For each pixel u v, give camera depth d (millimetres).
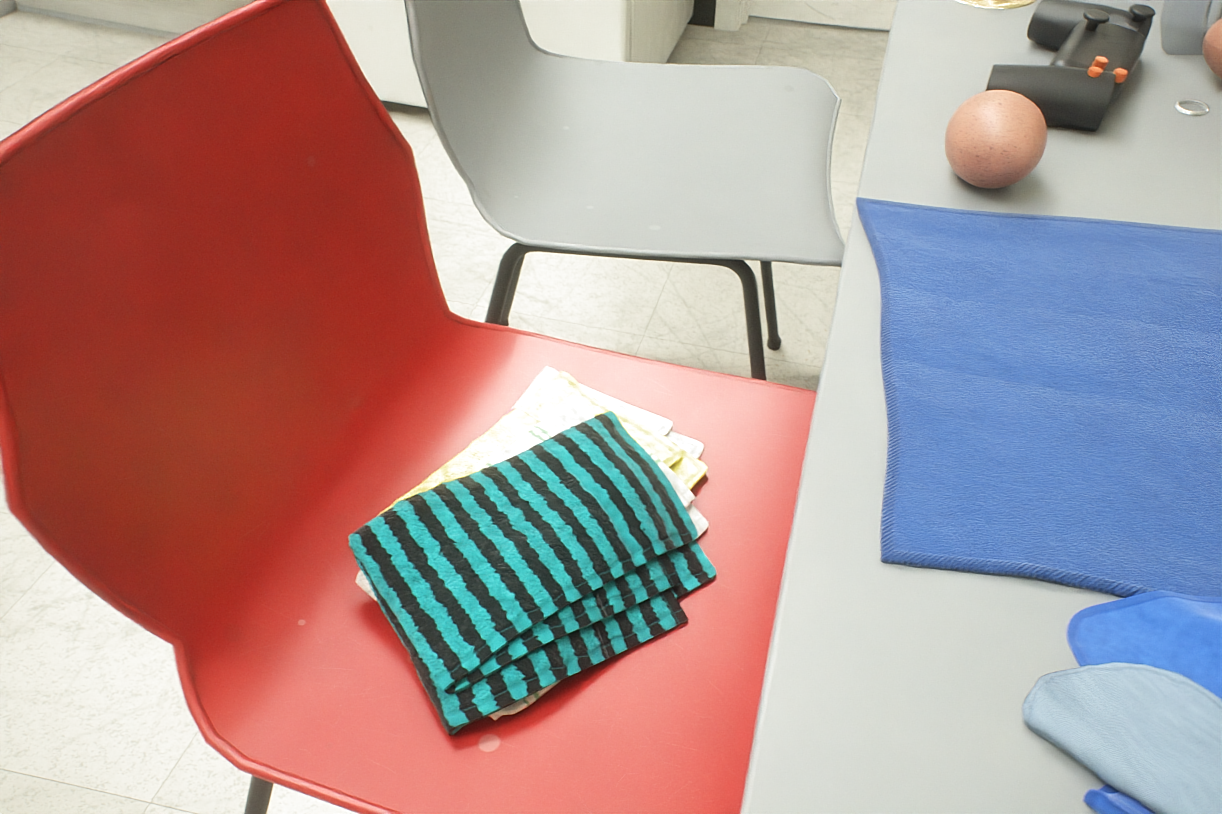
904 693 395
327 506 796
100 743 1159
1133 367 541
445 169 2112
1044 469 484
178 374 672
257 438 751
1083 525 458
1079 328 565
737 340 1715
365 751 653
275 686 686
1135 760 364
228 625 696
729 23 2655
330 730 665
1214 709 372
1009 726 387
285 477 774
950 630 417
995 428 504
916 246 622
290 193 749
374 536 726
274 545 752
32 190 559
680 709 690
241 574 720
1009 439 498
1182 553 448
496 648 676
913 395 518
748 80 1380
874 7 2629
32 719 1181
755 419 885
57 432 576
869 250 622
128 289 626
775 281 1846
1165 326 567
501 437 841
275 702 677
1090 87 714
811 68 2511
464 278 1829
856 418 510
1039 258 615
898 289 587
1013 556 441
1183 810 347
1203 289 594
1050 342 555
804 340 1719
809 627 416
